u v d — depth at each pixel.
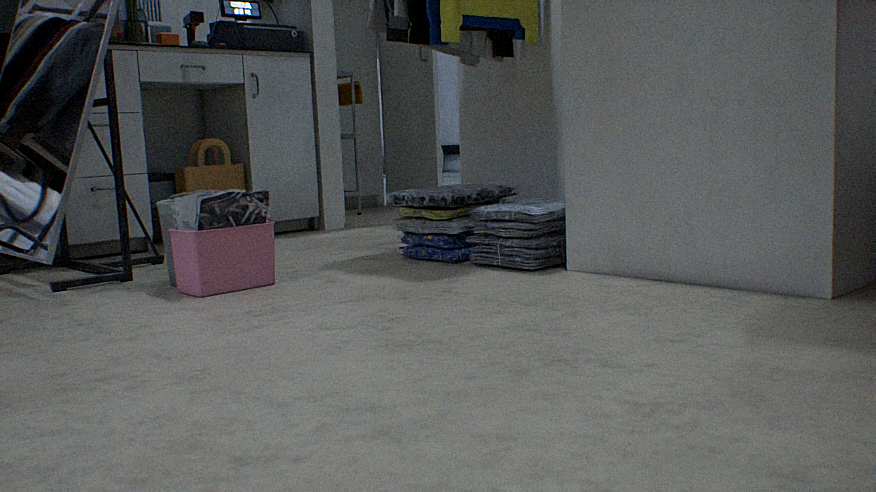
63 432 1.318
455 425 1.271
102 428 1.329
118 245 3.535
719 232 2.242
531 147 3.116
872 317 1.842
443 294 2.334
